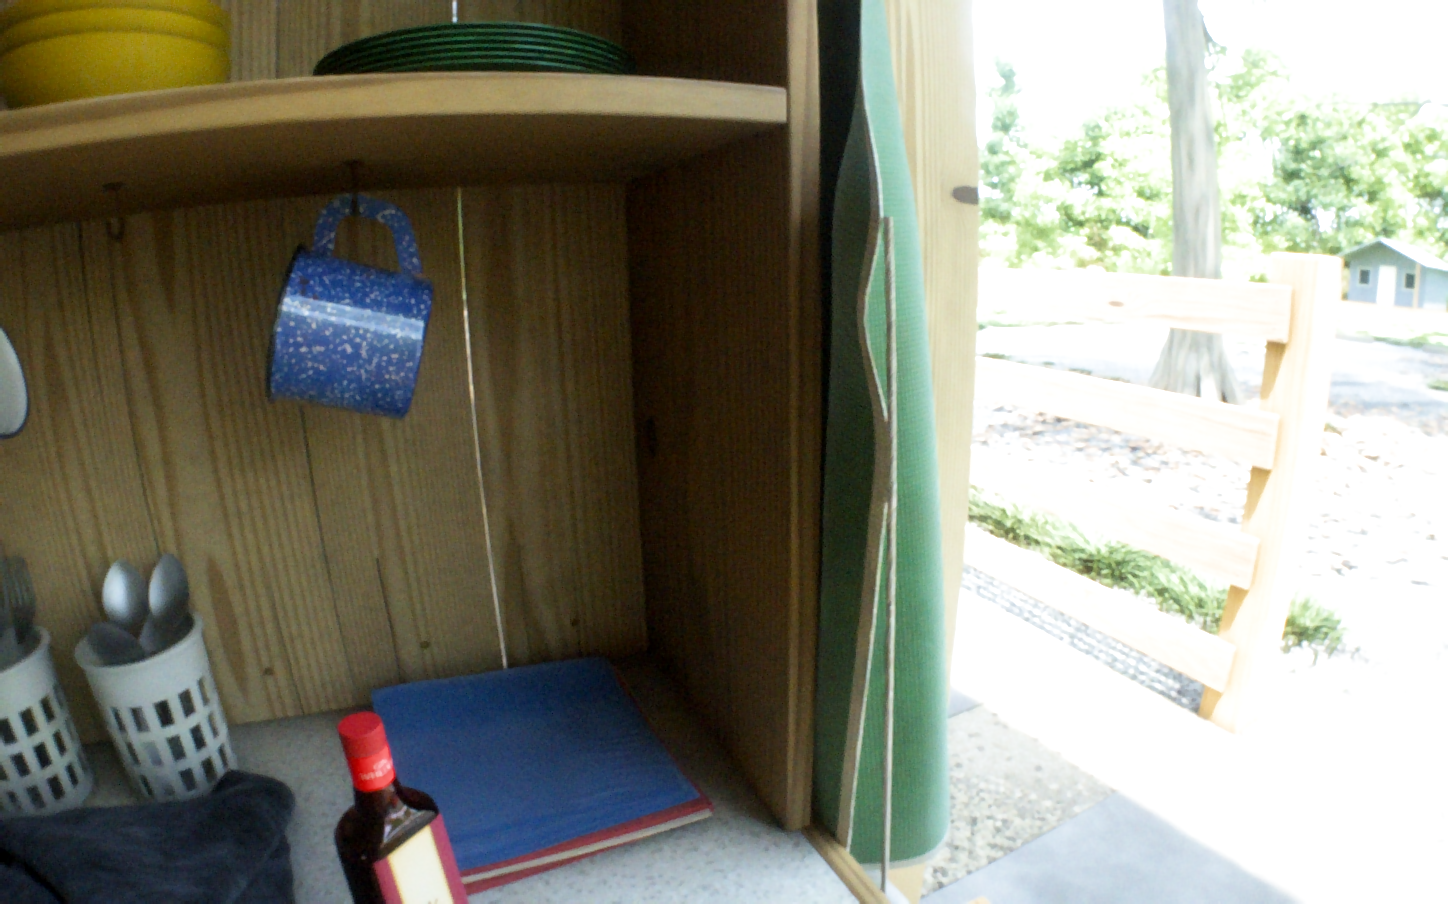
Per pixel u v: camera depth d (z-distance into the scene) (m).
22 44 0.267
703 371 0.488
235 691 0.540
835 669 0.406
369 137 0.312
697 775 0.515
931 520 0.470
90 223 0.427
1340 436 5.013
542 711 0.559
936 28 0.750
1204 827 1.437
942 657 0.498
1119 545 2.964
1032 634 2.442
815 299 0.375
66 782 0.410
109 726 0.413
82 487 0.460
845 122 0.453
